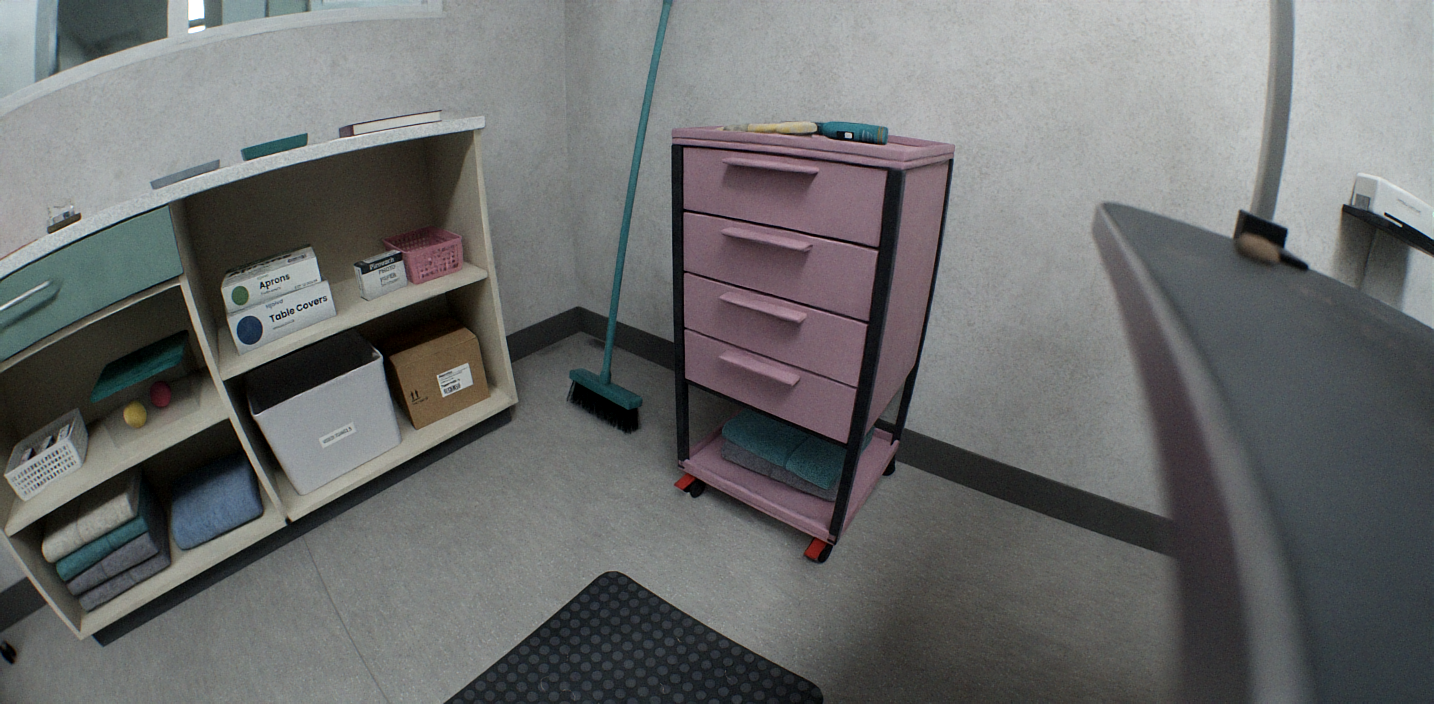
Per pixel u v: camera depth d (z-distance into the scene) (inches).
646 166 59.06
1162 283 6.38
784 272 32.29
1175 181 27.03
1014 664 28.17
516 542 40.01
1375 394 2.80
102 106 17.77
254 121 32.49
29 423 14.33
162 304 28.12
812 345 32.88
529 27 55.23
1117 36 26.01
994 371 41.96
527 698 26.56
